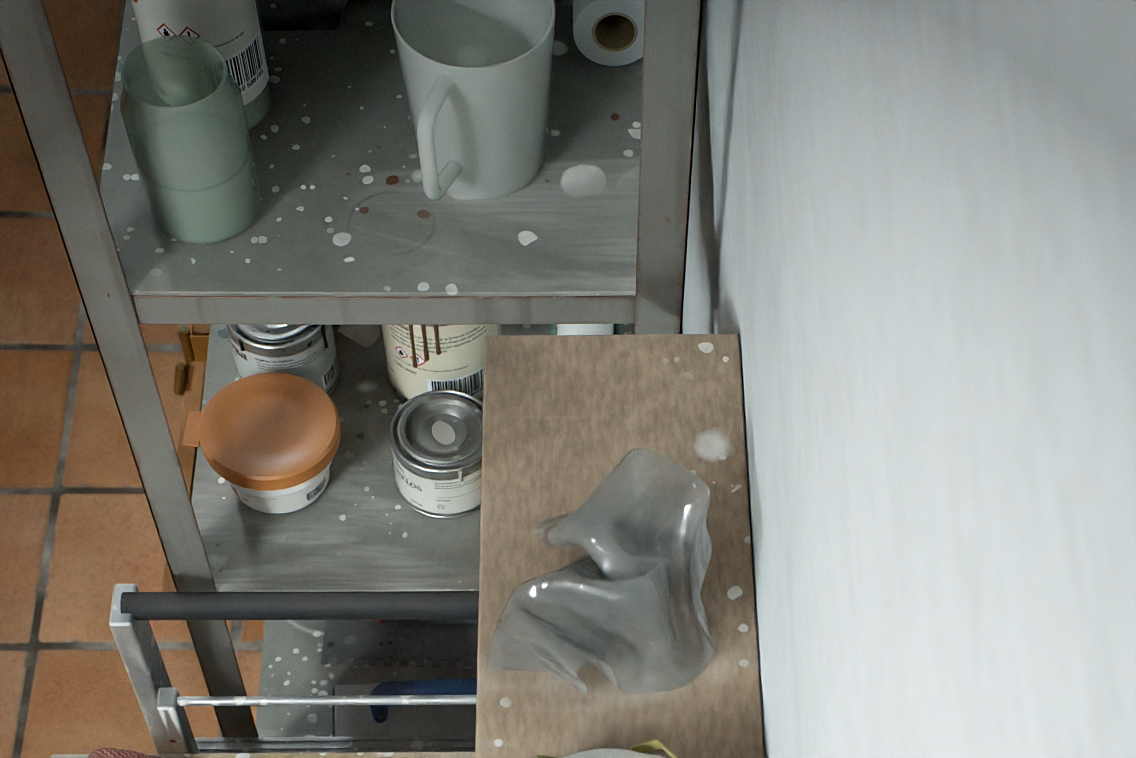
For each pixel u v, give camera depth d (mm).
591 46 1405
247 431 1604
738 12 1181
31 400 2820
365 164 1371
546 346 1156
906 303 583
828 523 761
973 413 485
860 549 676
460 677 1990
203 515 1643
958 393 504
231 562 1619
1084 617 380
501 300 1318
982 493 474
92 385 2835
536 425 1126
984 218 474
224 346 1737
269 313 1327
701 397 1136
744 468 1110
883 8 630
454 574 1613
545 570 1074
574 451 1117
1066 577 394
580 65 1420
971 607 487
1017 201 439
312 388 1623
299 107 1398
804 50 844
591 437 1122
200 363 2214
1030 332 425
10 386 2833
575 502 1098
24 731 2543
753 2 1083
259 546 1627
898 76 600
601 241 1335
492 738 1020
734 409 1132
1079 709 384
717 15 1353
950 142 517
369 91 1407
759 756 1014
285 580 1610
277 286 1314
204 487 1658
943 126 527
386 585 1607
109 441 2784
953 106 514
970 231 490
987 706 469
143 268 1321
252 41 1336
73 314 2903
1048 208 411
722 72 1307
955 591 507
